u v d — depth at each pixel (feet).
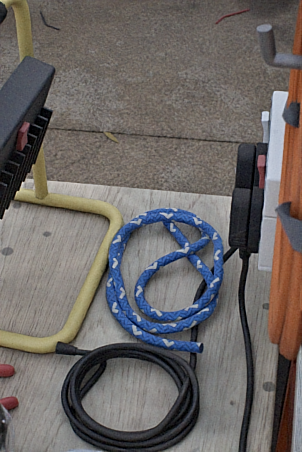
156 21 10.380
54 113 8.886
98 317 2.934
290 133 1.829
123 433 2.520
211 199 3.398
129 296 3.007
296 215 1.281
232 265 3.116
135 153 8.342
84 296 2.940
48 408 2.644
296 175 1.274
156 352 2.728
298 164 1.269
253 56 9.722
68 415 2.575
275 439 4.560
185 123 8.715
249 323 2.903
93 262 3.073
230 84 9.268
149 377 2.735
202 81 9.318
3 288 3.042
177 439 2.529
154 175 8.079
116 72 9.480
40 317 2.936
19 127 2.657
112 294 2.965
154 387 2.704
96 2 10.800
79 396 2.633
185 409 2.593
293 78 1.757
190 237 3.233
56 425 2.595
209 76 9.395
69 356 2.804
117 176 8.075
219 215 3.325
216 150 8.364
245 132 8.587
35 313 2.950
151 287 3.039
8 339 2.800
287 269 1.327
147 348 2.731
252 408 2.633
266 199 2.414
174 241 3.217
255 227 2.546
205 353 2.807
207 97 9.075
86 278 3.012
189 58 9.693
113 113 8.867
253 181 2.740
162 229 3.268
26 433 2.571
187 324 2.831
